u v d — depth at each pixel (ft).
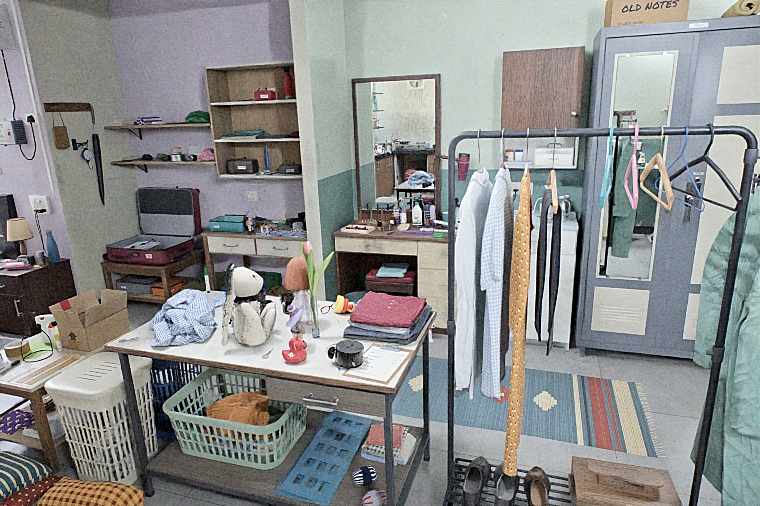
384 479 6.547
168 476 6.855
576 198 11.310
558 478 6.521
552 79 10.213
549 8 10.465
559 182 11.332
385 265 12.232
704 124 8.668
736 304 5.066
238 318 6.154
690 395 9.062
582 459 6.174
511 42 10.868
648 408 8.726
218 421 6.635
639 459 7.498
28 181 12.983
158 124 13.519
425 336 6.449
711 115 8.600
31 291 12.271
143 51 13.861
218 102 12.942
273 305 6.476
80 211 13.371
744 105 8.414
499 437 8.111
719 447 5.335
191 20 13.144
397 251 11.475
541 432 8.175
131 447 7.698
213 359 5.937
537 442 7.958
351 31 11.898
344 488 6.417
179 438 7.076
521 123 10.630
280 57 12.639
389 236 11.383
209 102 12.623
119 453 7.091
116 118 14.323
